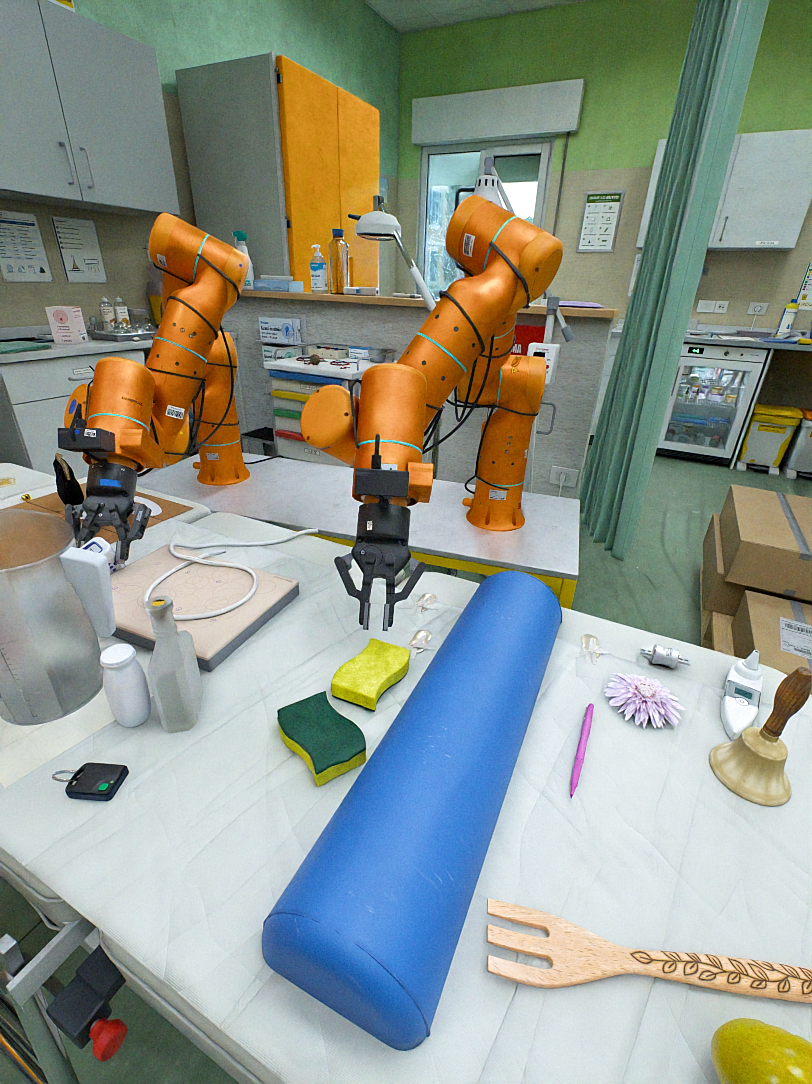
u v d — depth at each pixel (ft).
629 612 6.826
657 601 7.090
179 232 3.256
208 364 4.535
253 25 9.614
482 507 4.305
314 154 8.583
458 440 8.083
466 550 3.959
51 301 7.678
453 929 1.338
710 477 11.888
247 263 3.459
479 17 12.601
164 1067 2.778
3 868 1.598
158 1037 2.885
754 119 11.213
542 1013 1.258
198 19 8.655
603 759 1.940
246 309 8.928
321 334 8.443
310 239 8.987
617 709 2.173
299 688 2.220
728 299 12.682
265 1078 1.181
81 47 6.408
